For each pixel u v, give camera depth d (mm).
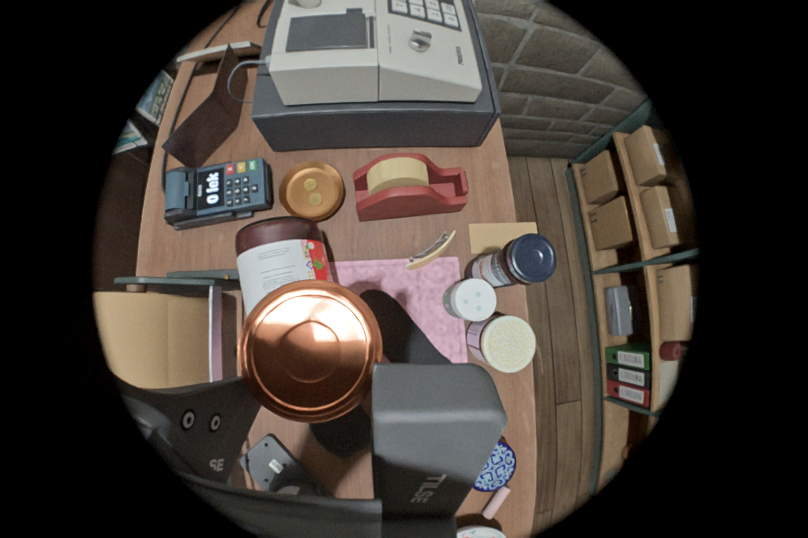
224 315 388
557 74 884
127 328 219
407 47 306
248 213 403
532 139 1318
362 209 369
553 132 1255
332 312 123
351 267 407
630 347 1147
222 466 98
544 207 1452
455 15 343
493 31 724
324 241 415
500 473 338
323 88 318
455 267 417
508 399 394
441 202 382
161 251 396
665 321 919
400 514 57
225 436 103
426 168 373
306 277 301
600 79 877
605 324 1266
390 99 346
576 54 775
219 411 100
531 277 268
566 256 1415
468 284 345
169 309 260
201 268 397
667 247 982
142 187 1076
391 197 341
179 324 270
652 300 966
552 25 673
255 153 432
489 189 446
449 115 369
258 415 369
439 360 390
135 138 539
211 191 381
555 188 1485
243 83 438
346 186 432
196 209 379
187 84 441
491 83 372
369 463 368
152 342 236
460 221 434
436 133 411
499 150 460
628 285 1308
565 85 935
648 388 958
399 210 391
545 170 1491
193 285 293
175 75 748
